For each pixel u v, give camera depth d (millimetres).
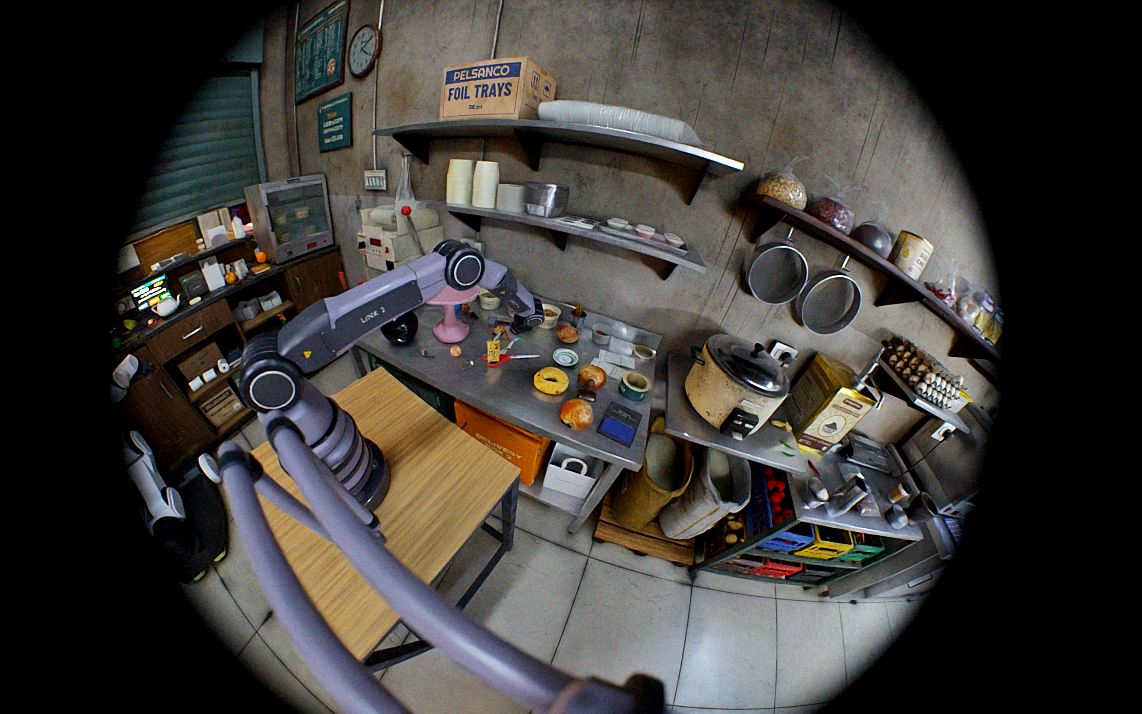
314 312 292
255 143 973
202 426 837
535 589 962
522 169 942
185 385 826
